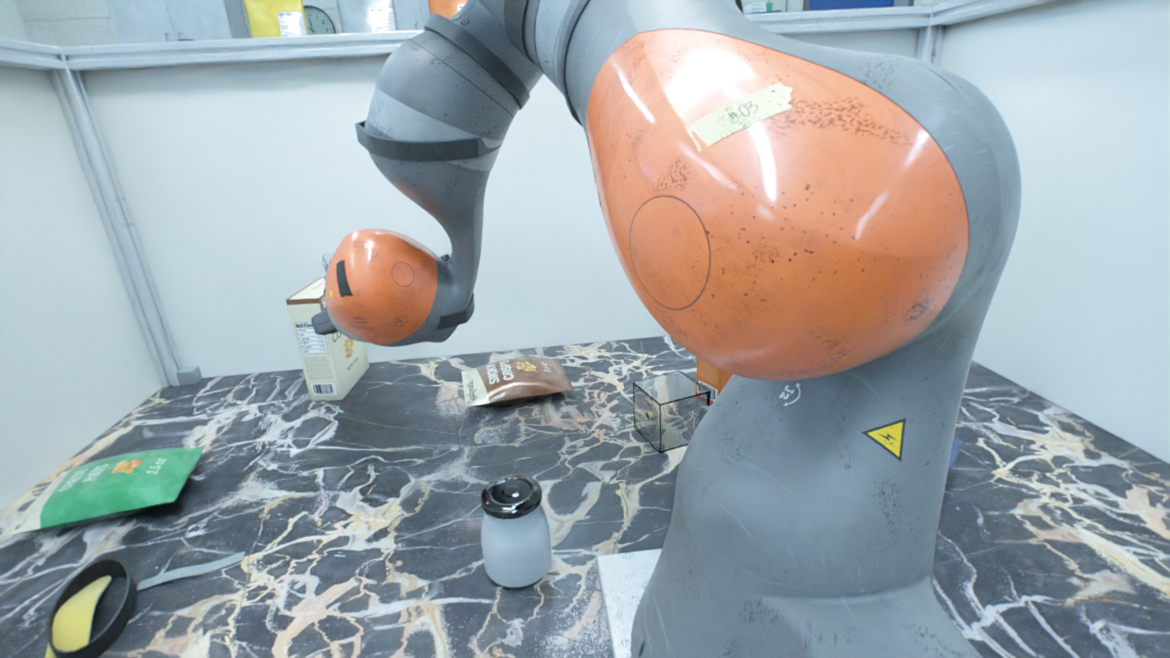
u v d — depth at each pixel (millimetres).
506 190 1011
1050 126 787
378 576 578
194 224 978
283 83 914
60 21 4253
